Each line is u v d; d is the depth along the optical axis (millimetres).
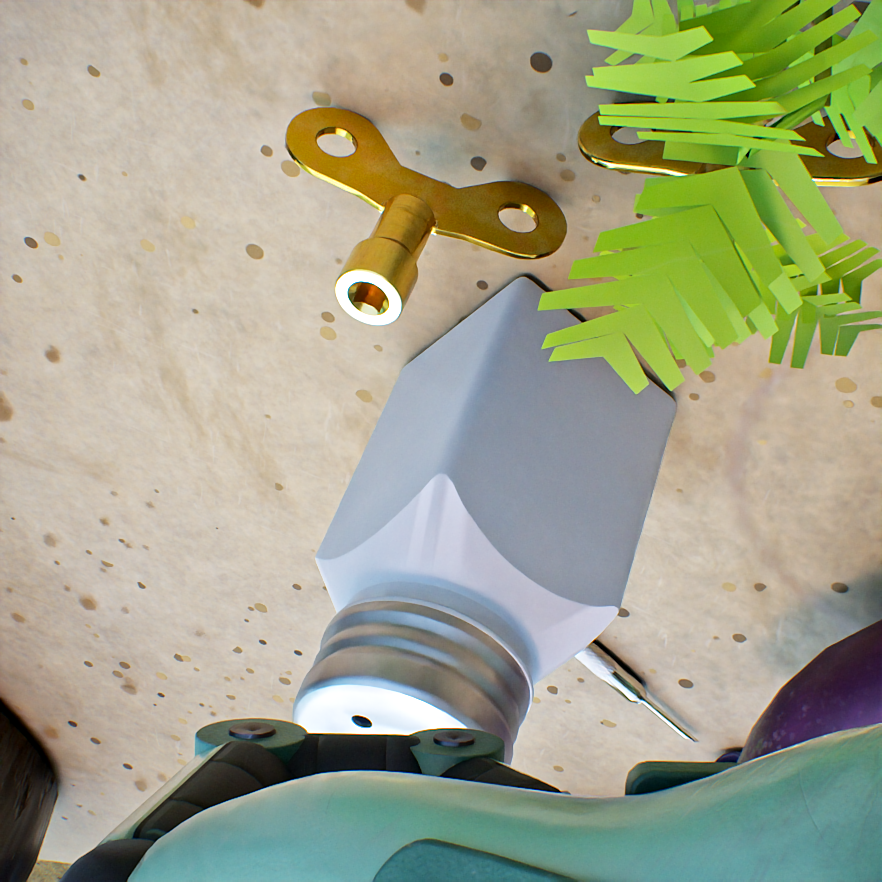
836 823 105
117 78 304
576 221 295
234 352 352
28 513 428
